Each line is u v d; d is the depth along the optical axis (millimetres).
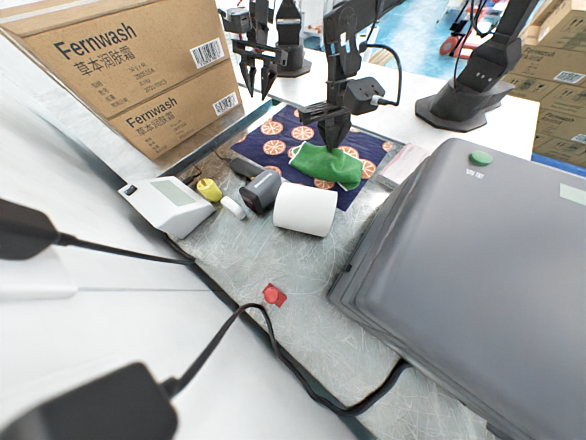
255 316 277
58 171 297
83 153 649
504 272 133
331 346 254
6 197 151
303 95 624
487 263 136
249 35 366
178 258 347
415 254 142
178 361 128
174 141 486
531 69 974
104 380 58
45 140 418
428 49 2494
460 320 119
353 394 228
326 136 343
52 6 320
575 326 114
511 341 112
